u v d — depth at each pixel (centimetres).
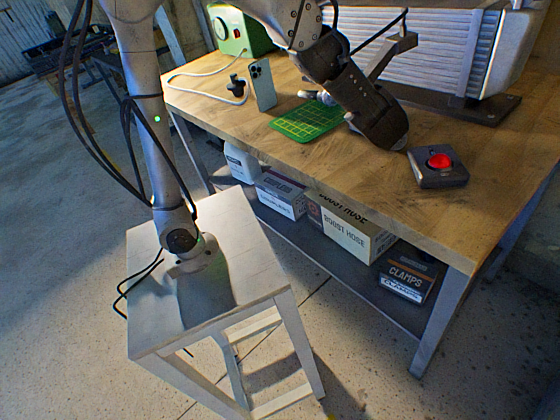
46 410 125.7
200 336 52.8
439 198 53.7
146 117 40.6
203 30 203.4
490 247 45.1
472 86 65.9
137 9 32.0
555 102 66.4
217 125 92.5
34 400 129.9
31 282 184.5
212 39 203.8
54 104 456.1
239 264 57.6
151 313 53.8
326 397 108.9
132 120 297.0
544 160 54.8
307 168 67.8
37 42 657.0
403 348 115.2
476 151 60.3
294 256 157.3
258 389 115.6
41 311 166.0
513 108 67.2
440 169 54.8
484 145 61.1
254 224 64.4
